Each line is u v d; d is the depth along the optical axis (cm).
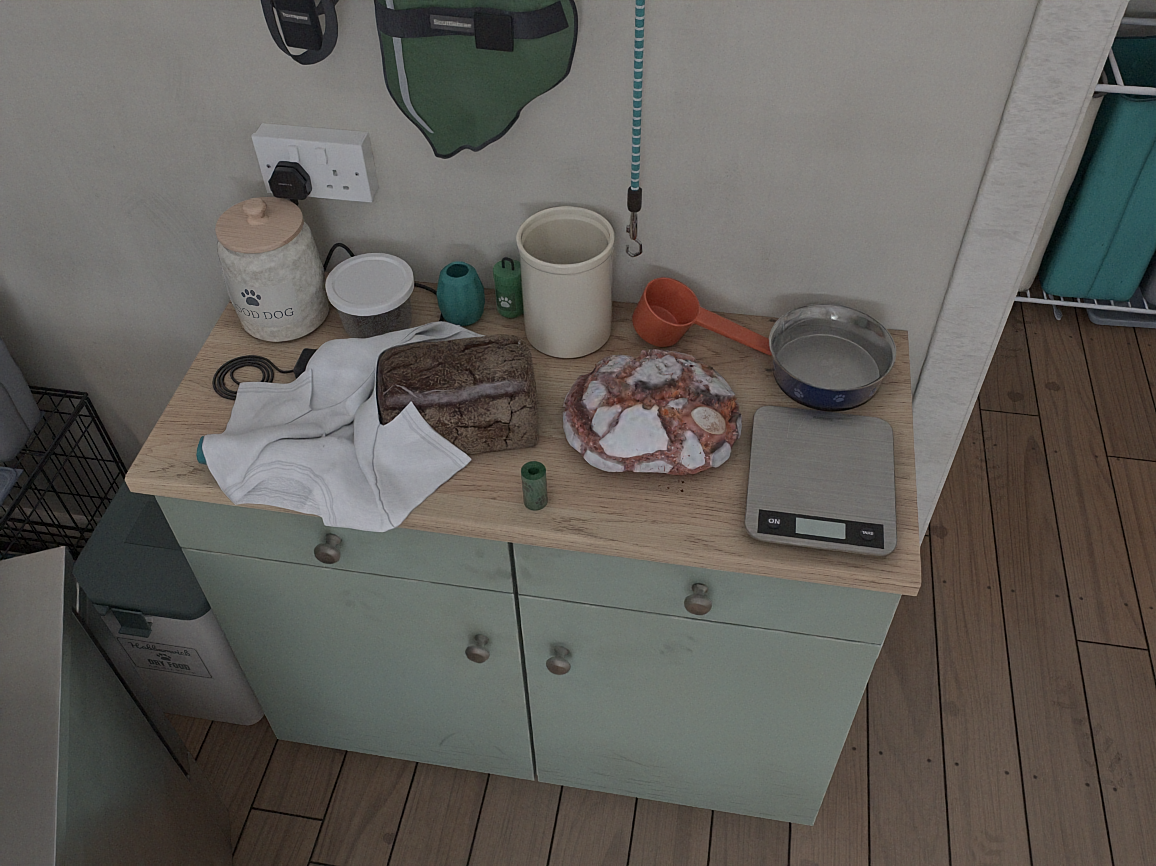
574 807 186.2
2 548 224.5
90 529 215.6
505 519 123.0
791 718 147.9
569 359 140.9
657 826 183.7
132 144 143.2
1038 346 262.9
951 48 114.0
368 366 134.9
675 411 124.7
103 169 147.4
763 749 156.2
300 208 146.4
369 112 132.9
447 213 142.6
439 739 173.3
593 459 124.8
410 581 138.6
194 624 169.4
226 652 178.8
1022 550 221.5
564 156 132.7
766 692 143.8
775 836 182.2
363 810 186.6
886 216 131.0
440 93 123.7
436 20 114.7
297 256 135.8
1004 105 117.7
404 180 139.8
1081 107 114.8
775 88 121.0
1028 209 125.0
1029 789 187.0
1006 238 128.4
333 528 132.5
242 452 124.9
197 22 127.7
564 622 139.5
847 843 181.1
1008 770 189.4
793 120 123.5
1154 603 212.3
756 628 132.7
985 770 189.4
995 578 217.0
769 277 141.1
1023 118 116.7
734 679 142.7
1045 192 123.0
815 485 123.0
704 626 134.3
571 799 187.2
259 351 143.0
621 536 121.1
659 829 183.4
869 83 118.5
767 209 133.2
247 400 136.2
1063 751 191.6
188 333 169.7
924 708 197.8
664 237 139.2
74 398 182.8
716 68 120.4
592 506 124.1
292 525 133.7
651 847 181.3
